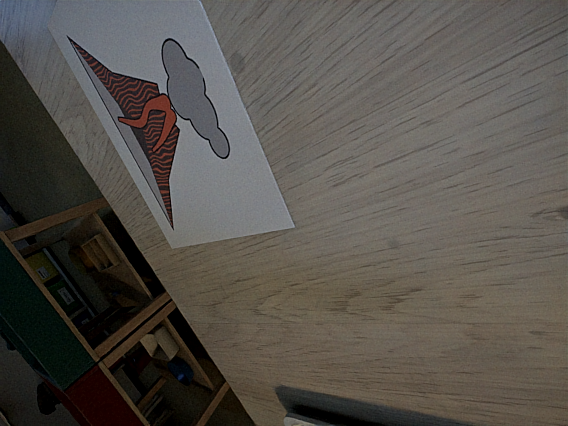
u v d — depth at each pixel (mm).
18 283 1014
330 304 174
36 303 1036
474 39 88
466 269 121
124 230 1623
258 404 299
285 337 216
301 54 117
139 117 189
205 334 291
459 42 90
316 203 146
